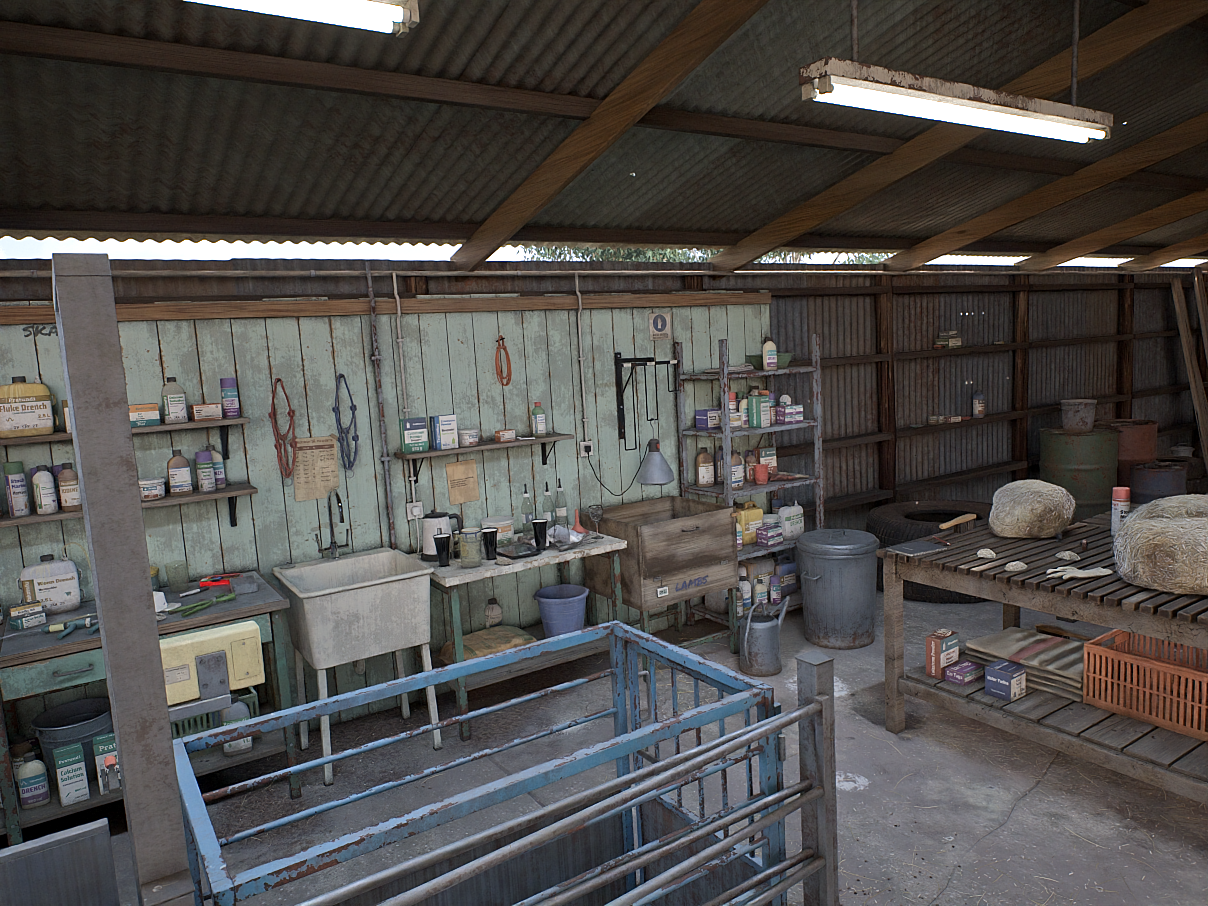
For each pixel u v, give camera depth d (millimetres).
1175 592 2862
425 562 4083
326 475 4024
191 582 3721
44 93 2604
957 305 6939
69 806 3051
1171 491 6501
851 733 3760
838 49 3290
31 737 3450
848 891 2694
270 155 3265
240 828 3274
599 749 1648
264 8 1559
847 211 5298
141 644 1168
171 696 1831
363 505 4138
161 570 3667
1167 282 8567
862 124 4044
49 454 3409
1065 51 3489
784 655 4733
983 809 3107
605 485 4921
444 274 4292
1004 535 3729
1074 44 2990
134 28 2388
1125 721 3141
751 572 5231
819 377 5197
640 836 2468
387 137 3293
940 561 3419
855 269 6210
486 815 3266
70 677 2983
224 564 3807
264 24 2496
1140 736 3027
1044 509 3590
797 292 5691
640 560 4356
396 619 3651
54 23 2316
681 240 5022
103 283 1111
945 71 3655
